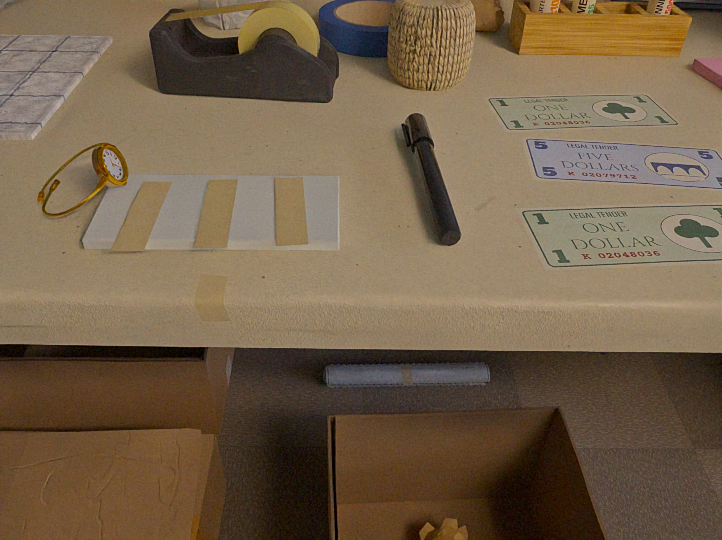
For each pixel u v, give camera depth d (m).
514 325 0.364
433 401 1.235
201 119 0.511
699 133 0.520
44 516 0.855
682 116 0.543
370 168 0.460
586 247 0.394
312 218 0.396
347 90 0.562
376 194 0.434
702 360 1.338
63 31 0.656
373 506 1.056
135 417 1.117
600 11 0.634
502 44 0.662
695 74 0.617
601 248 0.394
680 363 1.330
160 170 0.449
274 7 0.509
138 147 0.474
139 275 0.361
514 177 0.456
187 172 0.448
